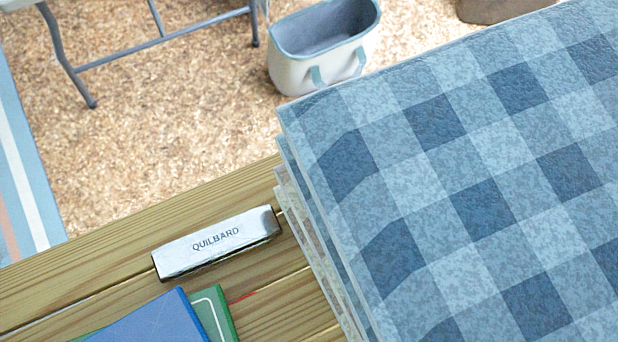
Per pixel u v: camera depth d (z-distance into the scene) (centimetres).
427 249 33.6
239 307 46.4
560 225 34.5
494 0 202.6
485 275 33.2
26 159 190.4
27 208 184.5
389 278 33.4
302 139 36.5
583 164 35.9
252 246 47.7
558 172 35.6
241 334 45.7
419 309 32.6
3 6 127.8
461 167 35.4
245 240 46.3
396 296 33.0
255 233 46.5
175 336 41.8
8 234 181.3
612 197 35.3
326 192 35.3
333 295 44.4
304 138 36.4
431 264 33.3
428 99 37.0
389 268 33.5
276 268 47.7
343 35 212.4
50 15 153.1
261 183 50.2
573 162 35.9
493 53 38.3
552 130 36.6
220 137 196.9
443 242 33.8
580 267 33.6
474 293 32.8
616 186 35.6
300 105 37.2
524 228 34.3
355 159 35.3
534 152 36.0
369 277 33.6
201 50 208.6
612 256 34.0
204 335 41.9
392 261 33.5
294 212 44.0
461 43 38.8
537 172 35.6
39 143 192.9
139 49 182.1
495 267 33.4
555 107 37.2
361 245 34.1
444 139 36.0
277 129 199.0
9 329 45.1
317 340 45.8
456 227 34.1
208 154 194.5
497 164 35.6
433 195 34.7
